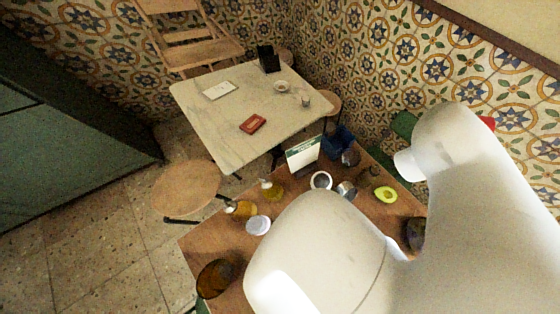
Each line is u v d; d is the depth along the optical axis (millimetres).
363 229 123
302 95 844
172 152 1226
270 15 1376
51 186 775
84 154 792
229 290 392
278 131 691
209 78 784
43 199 784
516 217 80
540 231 72
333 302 97
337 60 1218
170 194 714
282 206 526
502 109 652
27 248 783
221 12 1130
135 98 1114
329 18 1061
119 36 877
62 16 709
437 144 148
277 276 204
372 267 105
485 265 64
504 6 508
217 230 455
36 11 653
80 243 845
